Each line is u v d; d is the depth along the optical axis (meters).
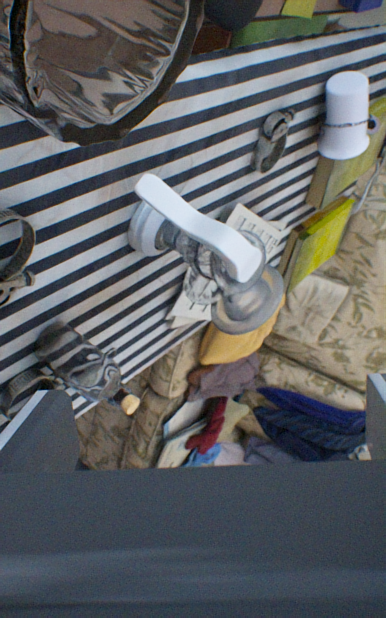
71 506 0.085
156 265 0.617
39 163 0.397
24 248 0.420
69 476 0.092
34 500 0.087
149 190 0.453
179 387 1.891
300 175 0.810
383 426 0.136
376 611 0.067
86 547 0.077
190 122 0.516
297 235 0.907
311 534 0.076
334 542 0.074
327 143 0.738
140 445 2.075
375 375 0.150
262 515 0.080
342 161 0.839
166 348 0.767
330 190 0.864
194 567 0.073
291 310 1.919
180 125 0.506
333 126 0.714
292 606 0.069
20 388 0.510
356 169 0.917
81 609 0.071
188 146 0.535
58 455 0.144
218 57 0.535
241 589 0.070
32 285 0.437
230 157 0.614
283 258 0.942
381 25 0.829
